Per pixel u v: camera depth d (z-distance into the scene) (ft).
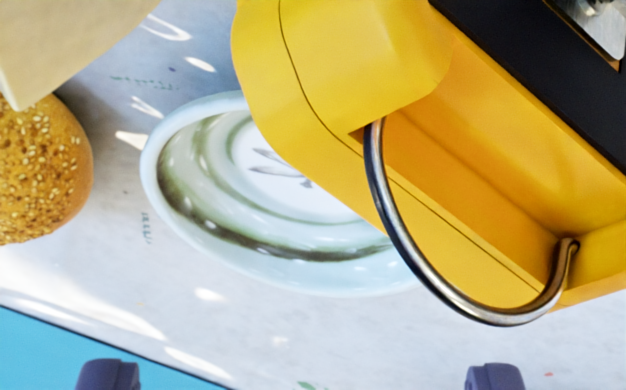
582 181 0.581
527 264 0.593
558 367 1.526
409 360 1.575
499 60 0.536
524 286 0.600
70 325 1.642
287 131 0.543
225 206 1.298
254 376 1.672
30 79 0.924
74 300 1.589
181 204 1.268
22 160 1.216
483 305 0.541
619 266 0.582
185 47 1.187
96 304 1.587
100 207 1.419
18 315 1.634
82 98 1.273
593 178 0.578
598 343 1.470
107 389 0.825
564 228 0.611
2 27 0.870
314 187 1.270
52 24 0.904
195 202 1.279
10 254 1.528
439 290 0.526
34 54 0.910
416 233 0.580
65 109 1.255
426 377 1.601
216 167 1.262
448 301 0.529
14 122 1.207
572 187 0.586
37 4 0.879
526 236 0.600
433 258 0.594
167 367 1.690
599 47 0.595
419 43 0.501
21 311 1.634
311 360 1.618
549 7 0.577
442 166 0.572
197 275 1.498
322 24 0.520
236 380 1.688
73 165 1.257
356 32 0.510
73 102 1.280
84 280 1.547
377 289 1.306
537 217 0.608
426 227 0.575
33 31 0.894
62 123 1.243
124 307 1.582
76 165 1.260
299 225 1.318
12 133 1.206
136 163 1.342
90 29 0.940
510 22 0.549
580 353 1.493
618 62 0.608
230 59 1.189
